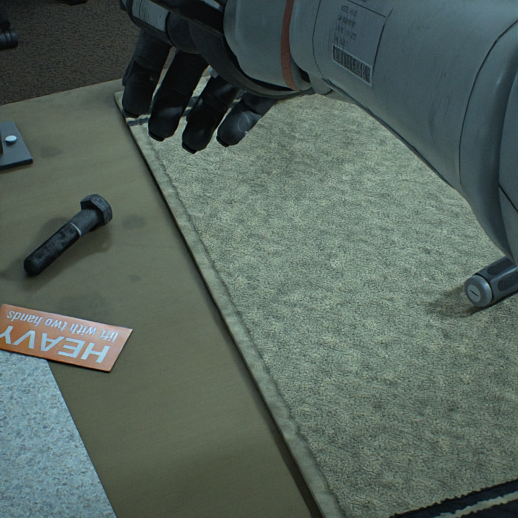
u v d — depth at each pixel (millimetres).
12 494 688
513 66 244
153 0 556
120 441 725
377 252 873
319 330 803
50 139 1009
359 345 791
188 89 778
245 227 898
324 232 893
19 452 716
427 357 781
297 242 883
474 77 262
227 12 552
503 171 242
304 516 677
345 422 733
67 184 953
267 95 621
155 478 701
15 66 2933
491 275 810
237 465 710
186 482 698
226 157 977
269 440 726
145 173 966
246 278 848
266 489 694
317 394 753
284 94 597
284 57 489
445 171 288
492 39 263
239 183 946
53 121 1033
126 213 920
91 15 3163
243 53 497
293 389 757
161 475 703
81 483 696
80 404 751
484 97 251
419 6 323
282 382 762
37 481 697
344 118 1028
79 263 869
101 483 697
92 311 825
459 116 269
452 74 279
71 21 3135
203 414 744
